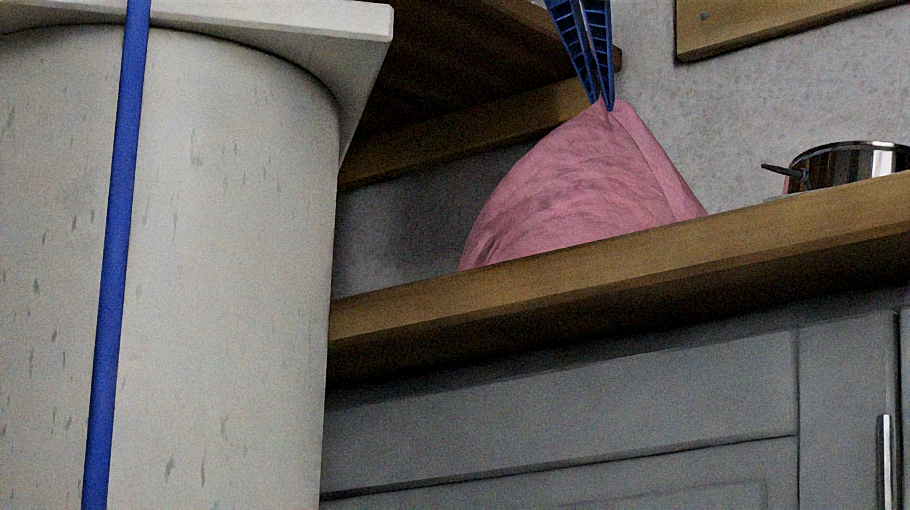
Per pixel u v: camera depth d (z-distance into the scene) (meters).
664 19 1.713
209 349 0.570
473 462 1.146
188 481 0.557
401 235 1.860
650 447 1.066
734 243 1.007
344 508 1.213
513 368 1.170
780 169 1.116
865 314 0.999
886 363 0.982
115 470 0.550
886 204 0.952
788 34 1.621
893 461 0.968
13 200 0.578
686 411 1.056
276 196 0.597
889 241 0.961
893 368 0.982
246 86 0.597
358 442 1.211
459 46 1.688
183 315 0.569
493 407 1.146
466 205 1.814
